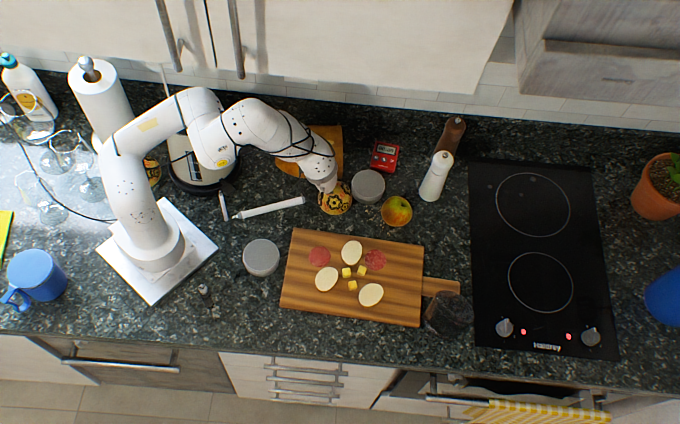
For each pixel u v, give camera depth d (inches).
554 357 50.67
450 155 52.03
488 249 54.91
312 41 32.85
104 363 56.07
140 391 81.70
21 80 53.66
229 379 70.25
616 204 58.25
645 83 26.64
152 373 69.40
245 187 56.79
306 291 51.37
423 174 58.67
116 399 81.07
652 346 51.67
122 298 50.91
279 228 54.91
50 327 49.44
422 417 82.17
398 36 32.00
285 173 57.80
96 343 57.97
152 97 58.41
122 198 42.41
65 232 53.51
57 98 59.98
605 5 23.96
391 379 64.16
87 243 53.13
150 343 49.94
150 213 44.45
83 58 48.58
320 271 51.83
